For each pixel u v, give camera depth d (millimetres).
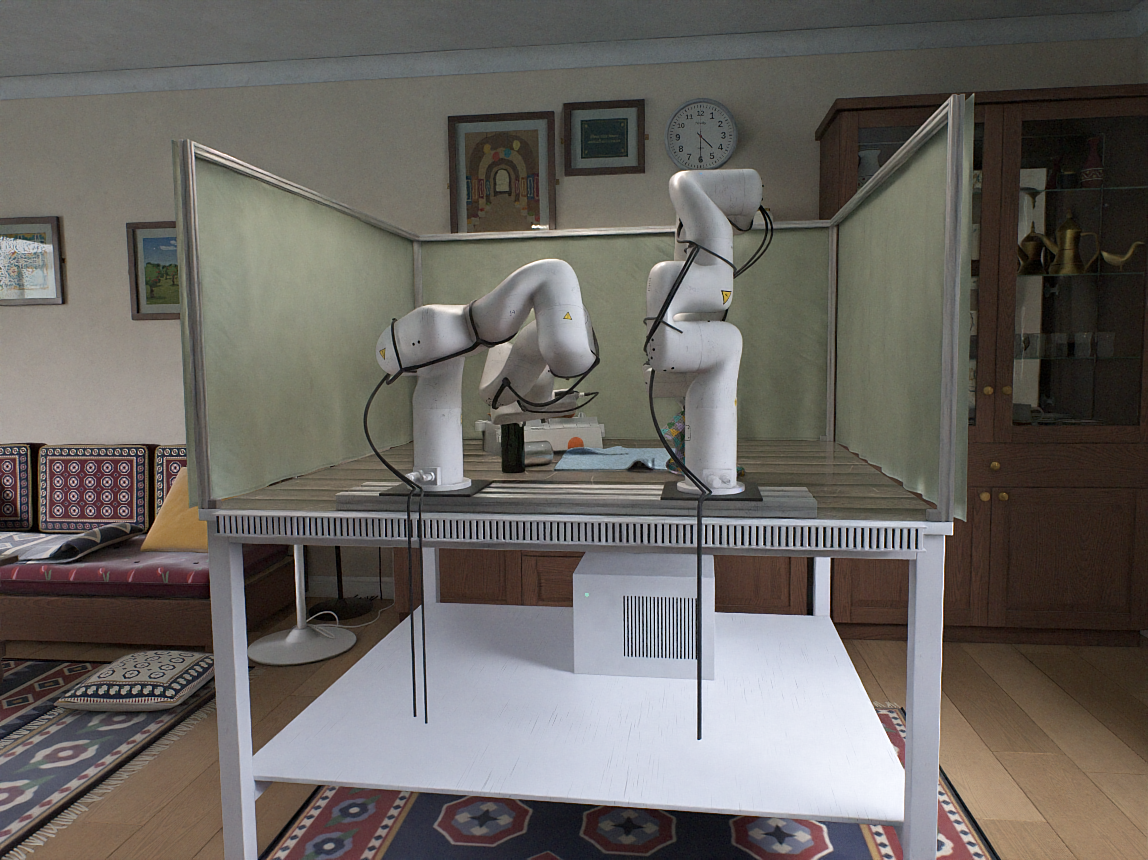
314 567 3760
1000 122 2844
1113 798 1994
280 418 1959
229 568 1614
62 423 3848
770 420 2701
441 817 1932
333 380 2212
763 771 1685
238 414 1752
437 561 2882
